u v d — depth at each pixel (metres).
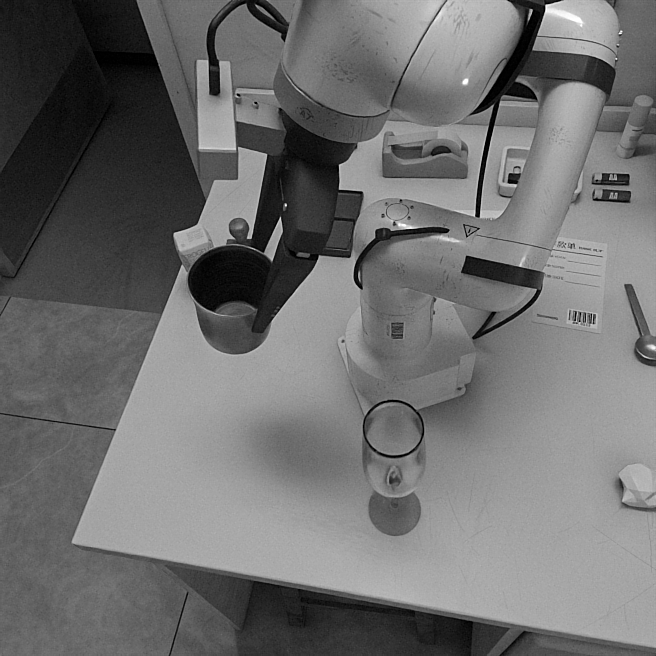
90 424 1.717
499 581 0.673
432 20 0.342
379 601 0.684
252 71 1.063
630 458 0.732
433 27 0.341
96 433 1.702
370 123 0.402
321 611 1.420
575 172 0.541
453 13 0.341
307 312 0.878
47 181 2.119
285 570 0.696
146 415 0.812
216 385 0.827
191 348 0.861
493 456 0.746
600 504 0.707
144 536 0.729
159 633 1.423
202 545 0.718
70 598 1.479
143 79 2.520
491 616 0.656
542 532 0.696
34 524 1.581
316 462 0.759
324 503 0.732
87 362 1.825
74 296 1.959
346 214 0.967
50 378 1.806
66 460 1.667
